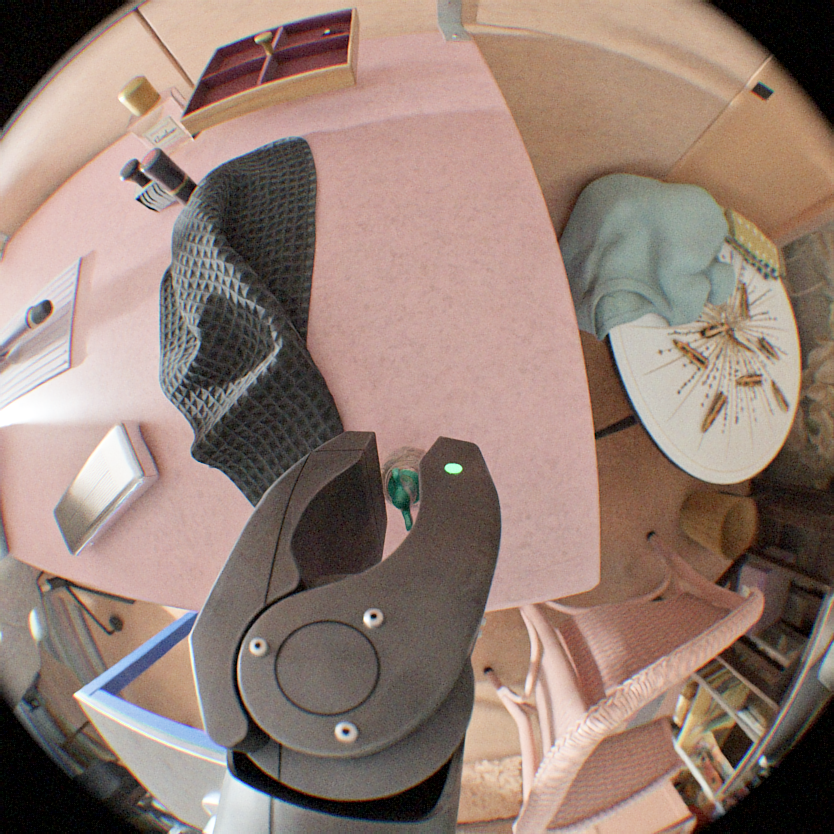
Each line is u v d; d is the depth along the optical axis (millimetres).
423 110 208
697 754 613
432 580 80
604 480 952
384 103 209
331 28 170
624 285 472
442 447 135
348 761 50
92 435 216
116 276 218
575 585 196
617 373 495
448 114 207
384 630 69
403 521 202
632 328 491
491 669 935
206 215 173
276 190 207
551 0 158
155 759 188
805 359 648
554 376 200
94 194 226
